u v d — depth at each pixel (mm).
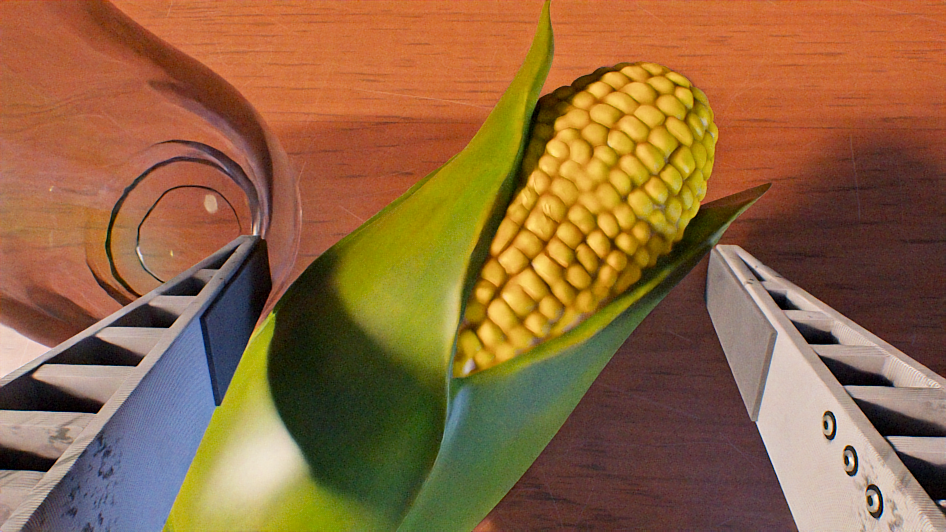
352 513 131
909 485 80
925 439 88
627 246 136
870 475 86
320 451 131
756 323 121
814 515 100
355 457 129
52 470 82
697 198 148
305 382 135
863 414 93
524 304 131
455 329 129
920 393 98
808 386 103
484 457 136
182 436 112
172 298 122
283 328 147
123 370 101
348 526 132
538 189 135
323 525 132
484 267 132
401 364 129
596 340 138
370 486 130
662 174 139
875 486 85
